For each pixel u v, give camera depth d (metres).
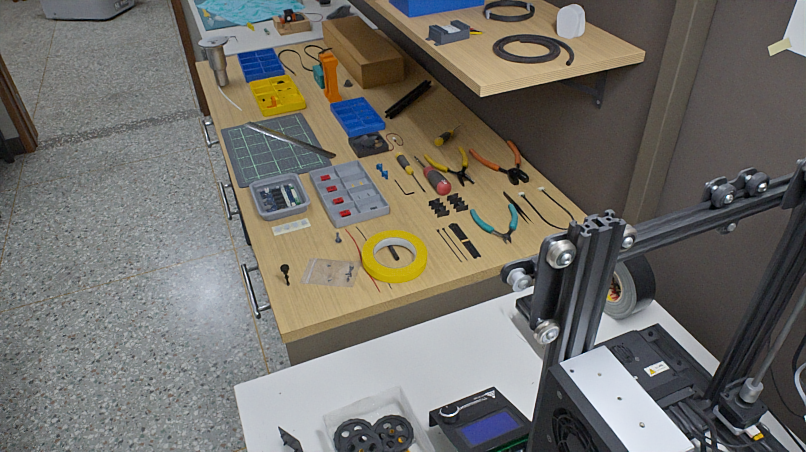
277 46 1.967
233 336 1.945
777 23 0.698
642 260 0.885
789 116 0.717
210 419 1.694
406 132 1.461
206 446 1.625
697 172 0.882
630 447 0.455
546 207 1.195
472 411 0.751
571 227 0.442
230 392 1.767
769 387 0.858
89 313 2.049
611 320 0.947
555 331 0.498
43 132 3.145
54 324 2.012
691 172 0.894
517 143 1.378
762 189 0.541
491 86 0.838
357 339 1.028
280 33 2.030
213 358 1.874
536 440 0.587
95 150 2.967
